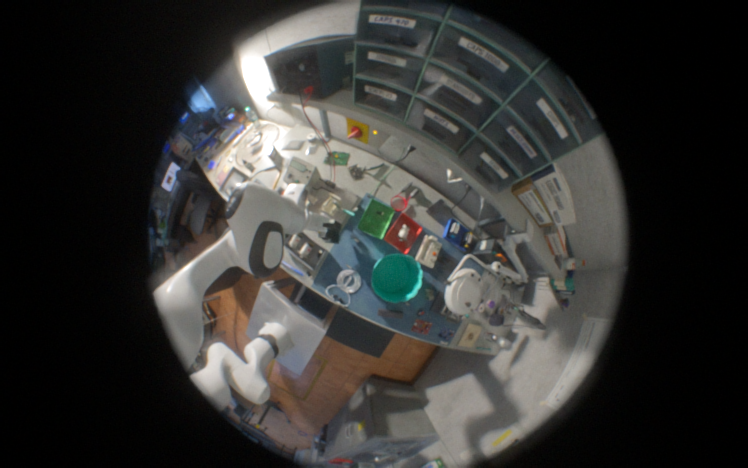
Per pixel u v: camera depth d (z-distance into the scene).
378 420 0.520
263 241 0.178
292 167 0.515
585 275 0.283
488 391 0.480
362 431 0.429
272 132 0.636
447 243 0.677
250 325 0.422
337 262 0.574
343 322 1.243
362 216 0.590
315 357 1.110
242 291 1.042
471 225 0.725
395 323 0.578
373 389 0.913
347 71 0.186
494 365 0.623
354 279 0.577
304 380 1.003
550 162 0.110
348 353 1.193
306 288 1.226
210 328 0.535
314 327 0.502
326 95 0.211
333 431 0.558
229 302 0.956
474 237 0.718
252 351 0.240
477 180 0.250
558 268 0.316
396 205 0.658
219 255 0.150
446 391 0.776
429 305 0.617
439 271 0.649
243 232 0.152
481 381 0.603
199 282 0.089
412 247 0.641
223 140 0.470
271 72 0.111
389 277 0.600
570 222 0.170
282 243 0.225
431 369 1.156
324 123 0.536
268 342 0.332
